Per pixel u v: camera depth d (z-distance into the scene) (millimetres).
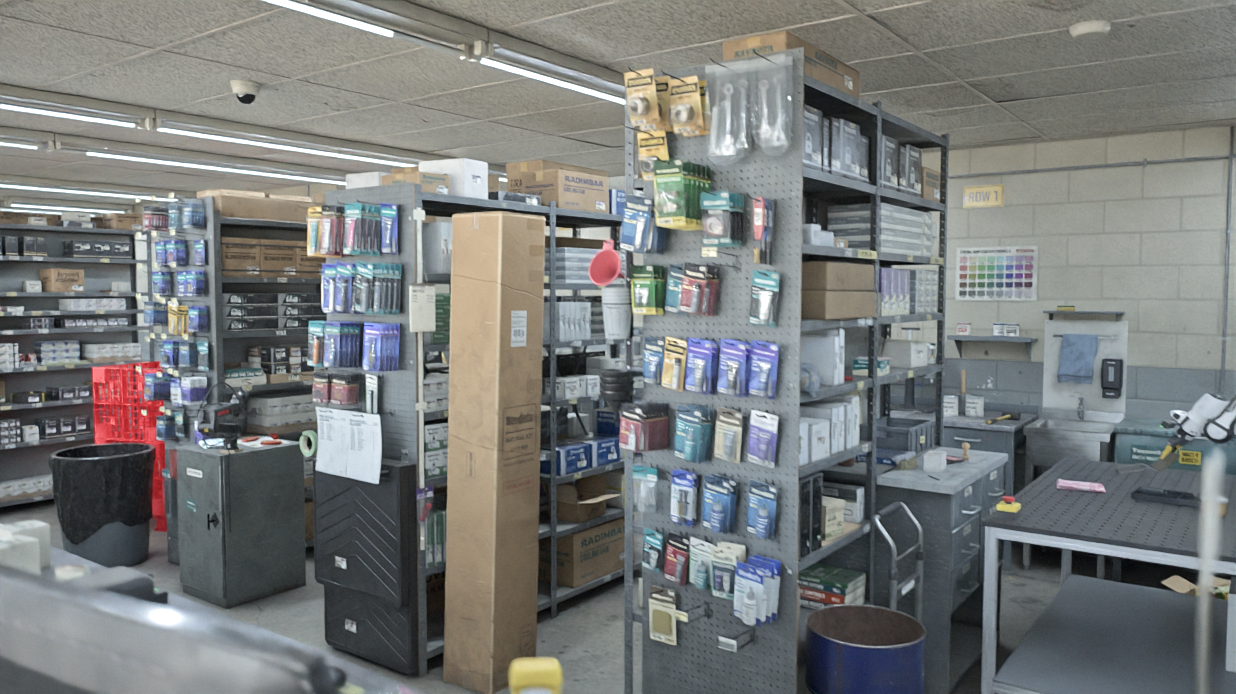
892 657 2861
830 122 3269
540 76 3657
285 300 5501
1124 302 5537
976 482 3820
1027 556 5422
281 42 3482
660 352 3141
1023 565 5515
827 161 3262
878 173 3601
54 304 7220
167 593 1780
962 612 4346
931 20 3197
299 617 4621
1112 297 5573
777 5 3026
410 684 3833
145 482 5509
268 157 6481
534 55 3483
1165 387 5427
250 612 4692
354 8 2884
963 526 3681
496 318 3689
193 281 5079
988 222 5989
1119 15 3129
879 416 4559
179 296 5340
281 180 7814
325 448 3981
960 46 3514
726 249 3008
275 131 5290
